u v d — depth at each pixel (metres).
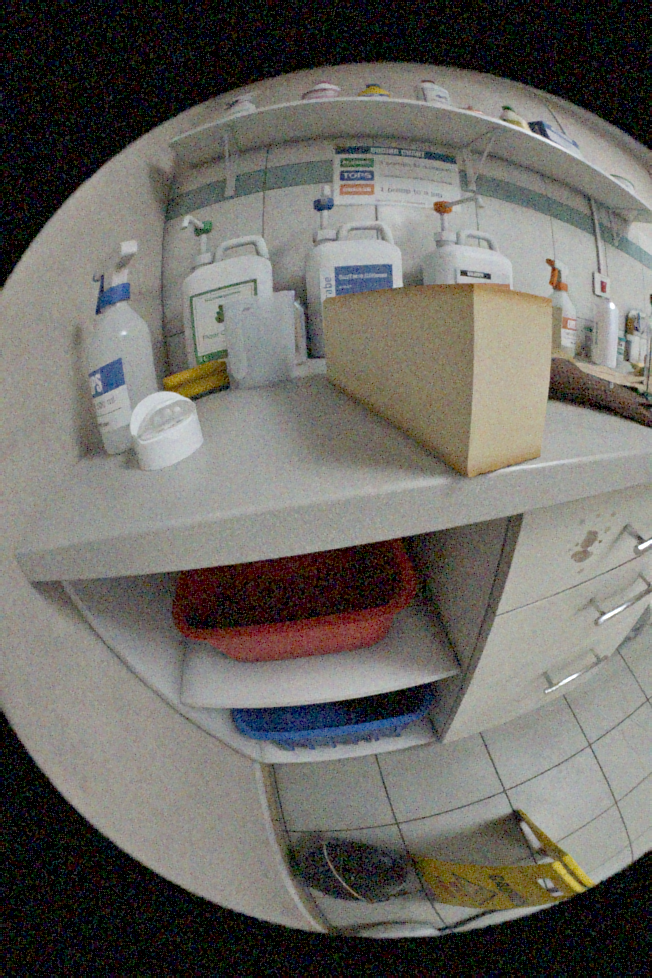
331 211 0.495
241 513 0.169
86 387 0.284
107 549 0.155
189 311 0.430
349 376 0.310
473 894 0.149
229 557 0.181
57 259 0.094
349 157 0.399
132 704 0.269
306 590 0.584
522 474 0.199
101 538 0.150
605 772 0.501
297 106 0.154
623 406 0.277
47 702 0.098
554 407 0.300
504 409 0.172
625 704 0.690
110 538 0.152
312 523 0.182
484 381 0.158
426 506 0.194
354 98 0.157
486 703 0.513
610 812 0.345
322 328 0.523
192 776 0.306
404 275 0.621
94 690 0.200
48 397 0.194
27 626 0.120
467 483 0.192
